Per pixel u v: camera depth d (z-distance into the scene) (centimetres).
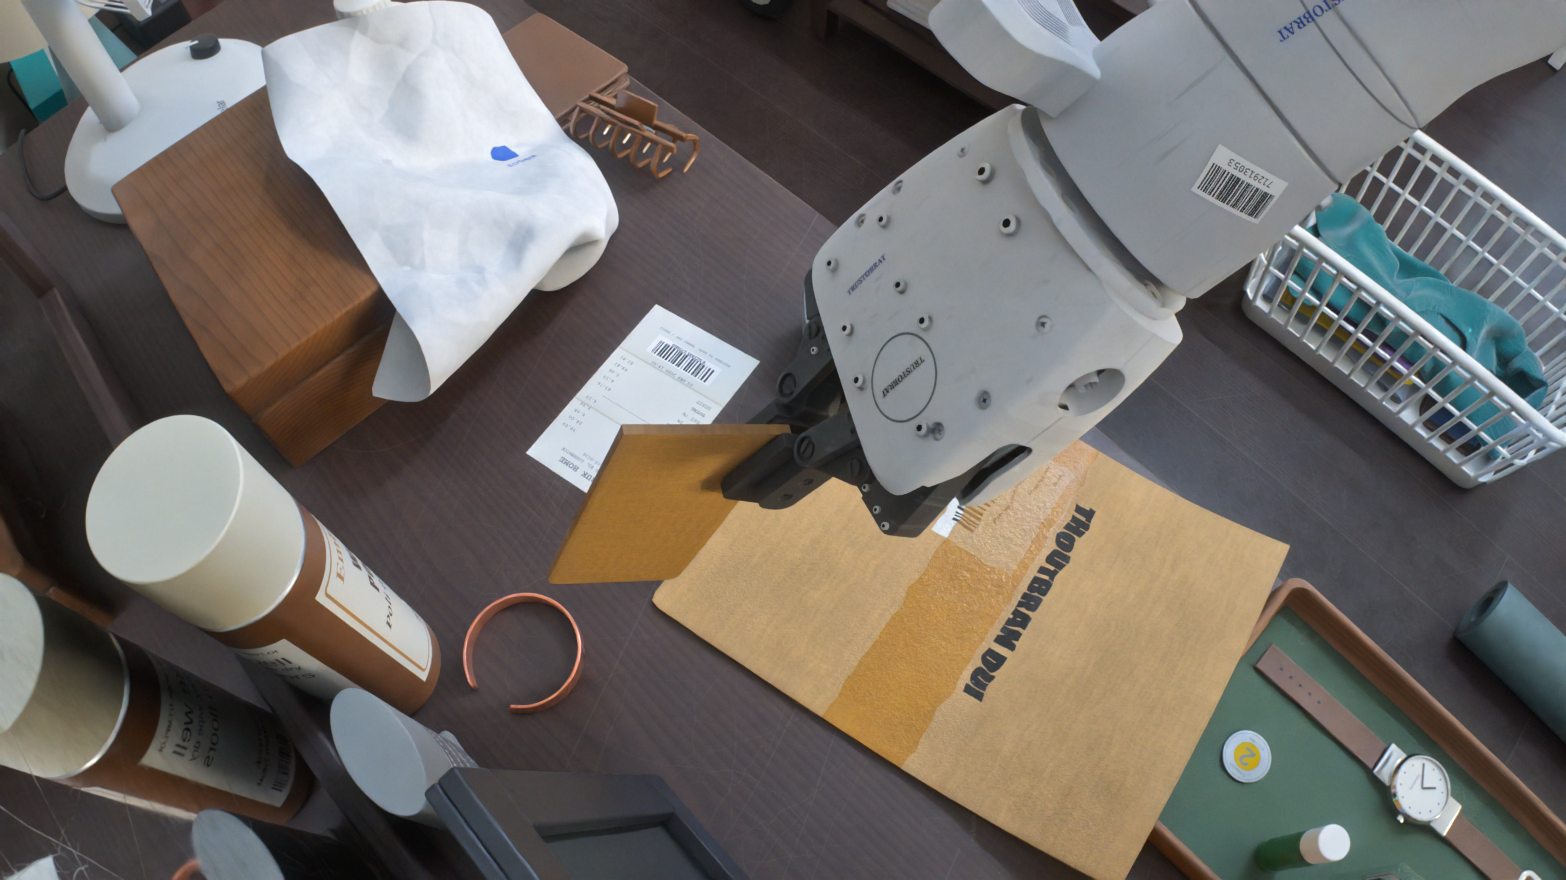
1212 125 22.3
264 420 50.8
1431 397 149.4
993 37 22.3
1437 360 142.8
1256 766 46.2
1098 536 52.9
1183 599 50.0
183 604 30.6
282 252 52.1
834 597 51.5
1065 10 26.5
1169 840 43.2
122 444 31.2
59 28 56.2
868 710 48.5
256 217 53.5
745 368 58.8
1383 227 162.5
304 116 54.5
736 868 44.1
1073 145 24.5
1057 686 48.4
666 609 51.1
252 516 31.1
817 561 52.5
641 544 41.0
